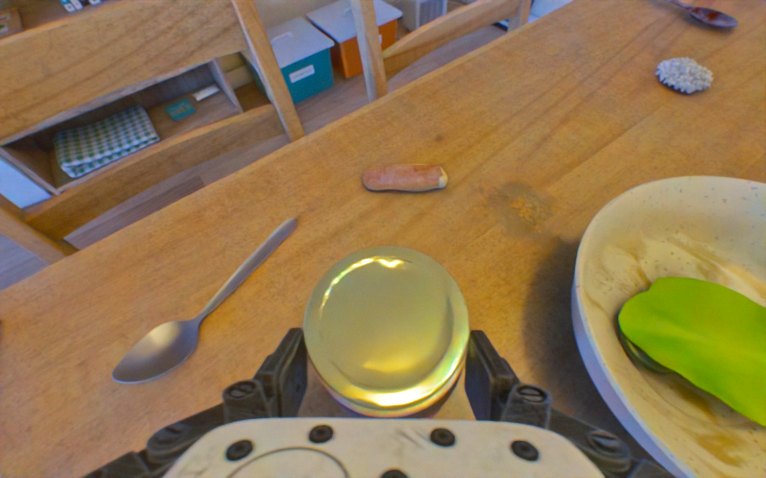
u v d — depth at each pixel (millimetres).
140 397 257
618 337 247
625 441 223
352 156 383
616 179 341
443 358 136
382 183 336
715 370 215
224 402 106
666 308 242
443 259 304
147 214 1337
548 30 498
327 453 75
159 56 408
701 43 456
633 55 451
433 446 78
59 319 297
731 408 223
